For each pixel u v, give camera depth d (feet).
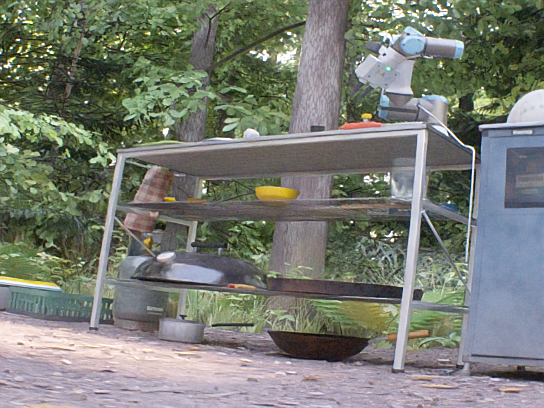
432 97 7.569
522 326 5.790
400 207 6.997
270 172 9.248
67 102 22.189
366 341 7.043
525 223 6.026
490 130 6.452
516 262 5.978
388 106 7.545
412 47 6.676
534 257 5.890
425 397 4.107
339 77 16.542
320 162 8.363
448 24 18.954
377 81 7.222
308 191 15.616
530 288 5.845
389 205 7.033
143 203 8.479
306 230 15.399
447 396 4.195
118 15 24.321
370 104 31.481
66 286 20.342
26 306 9.713
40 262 20.247
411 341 12.523
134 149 8.669
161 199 9.370
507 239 6.087
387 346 11.074
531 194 6.055
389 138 6.952
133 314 9.657
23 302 9.789
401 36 6.948
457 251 25.912
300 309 14.620
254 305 15.149
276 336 7.089
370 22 20.731
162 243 10.057
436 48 6.711
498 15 17.395
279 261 15.344
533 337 5.709
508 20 18.522
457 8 15.127
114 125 24.838
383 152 7.562
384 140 7.050
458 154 7.309
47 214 20.334
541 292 5.777
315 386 4.381
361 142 7.224
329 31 16.531
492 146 6.388
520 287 5.902
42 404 2.502
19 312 9.752
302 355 7.043
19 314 9.741
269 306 14.013
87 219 21.913
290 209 8.141
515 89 20.895
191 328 8.115
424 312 12.742
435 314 12.294
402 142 7.056
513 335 5.816
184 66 26.766
